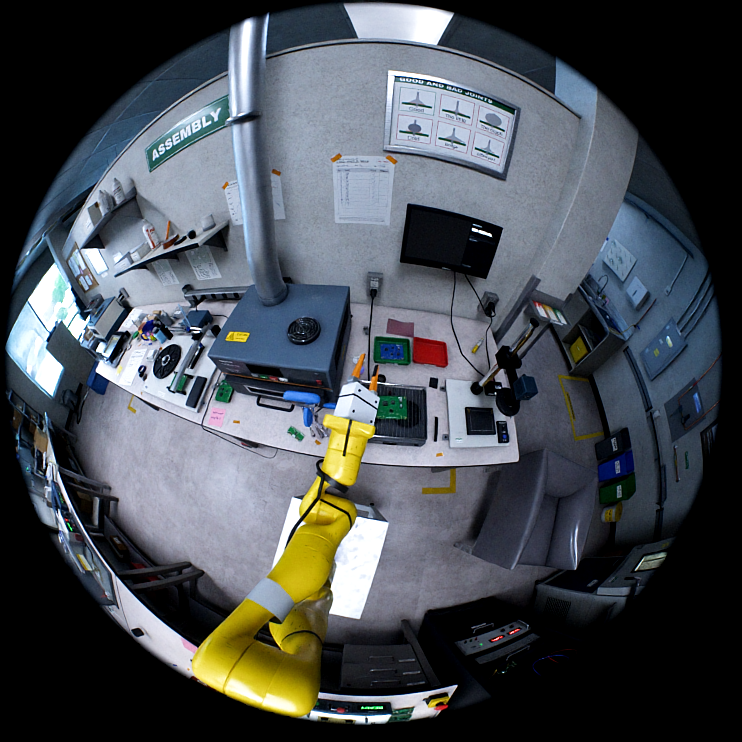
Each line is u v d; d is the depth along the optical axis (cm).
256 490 126.3
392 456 65.8
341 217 69.5
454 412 73.0
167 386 71.0
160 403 69.0
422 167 49.2
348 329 85.5
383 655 30.0
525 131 24.0
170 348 84.3
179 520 96.1
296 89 23.5
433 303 101.1
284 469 138.2
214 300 109.4
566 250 50.3
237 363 57.0
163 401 69.8
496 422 69.9
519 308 82.0
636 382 97.1
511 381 52.7
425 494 131.1
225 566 83.7
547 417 162.2
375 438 63.8
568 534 52.9
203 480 122.8
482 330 100.2
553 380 188.2
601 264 145.5
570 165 24.8
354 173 54.0
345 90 25.8
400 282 93.5
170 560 67.9
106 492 74.7
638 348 95.5
